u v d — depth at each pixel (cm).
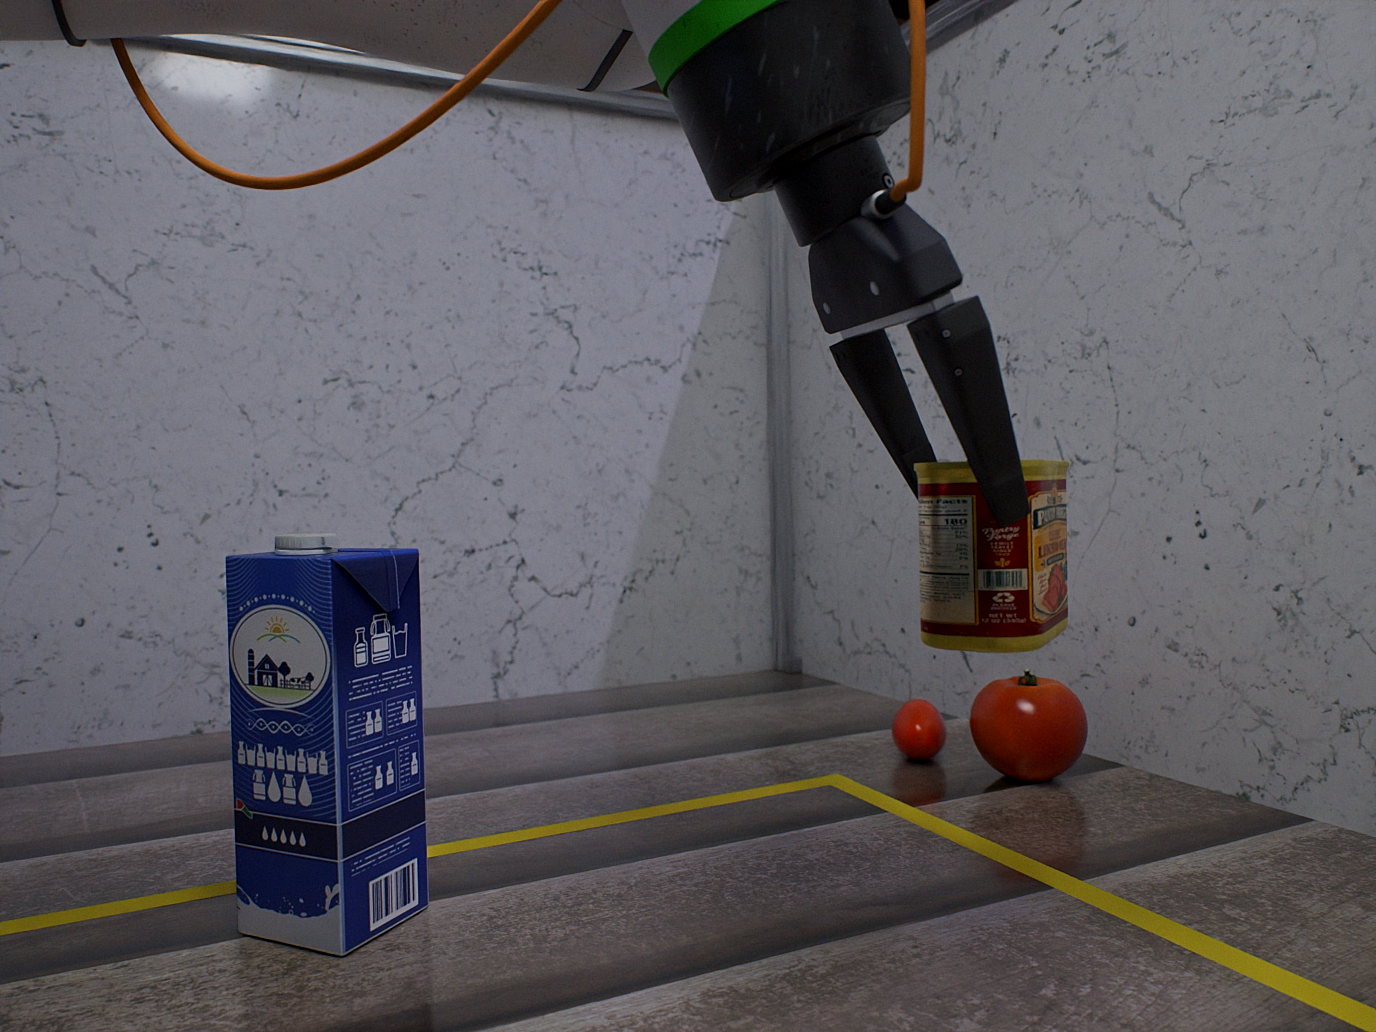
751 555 128.4
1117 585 83.9
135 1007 47.7
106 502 98.0
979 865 62.8
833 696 112.8
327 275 106.3
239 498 103.0
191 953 53.1
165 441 100.1
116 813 76.8
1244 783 74.3
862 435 114.7
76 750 96.2
